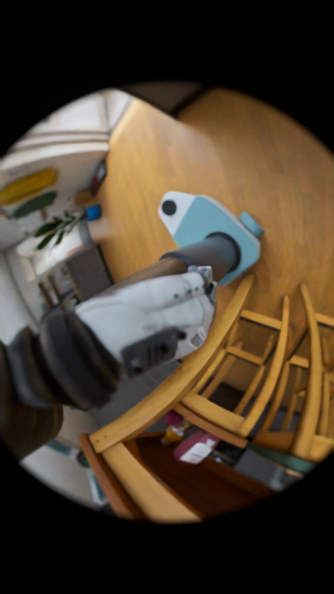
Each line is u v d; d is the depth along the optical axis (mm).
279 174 152
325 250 174
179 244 630
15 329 772
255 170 222
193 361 304
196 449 148
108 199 1137
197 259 282
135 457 98
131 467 69
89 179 959
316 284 287
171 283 78
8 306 717
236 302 454
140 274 238
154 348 71
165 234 930
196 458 126
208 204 387
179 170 473
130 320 63
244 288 518
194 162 378
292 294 448
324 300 258
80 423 890
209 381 1645
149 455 187
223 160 279
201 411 248
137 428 163
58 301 1968
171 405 231
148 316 70
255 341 822
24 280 1270
